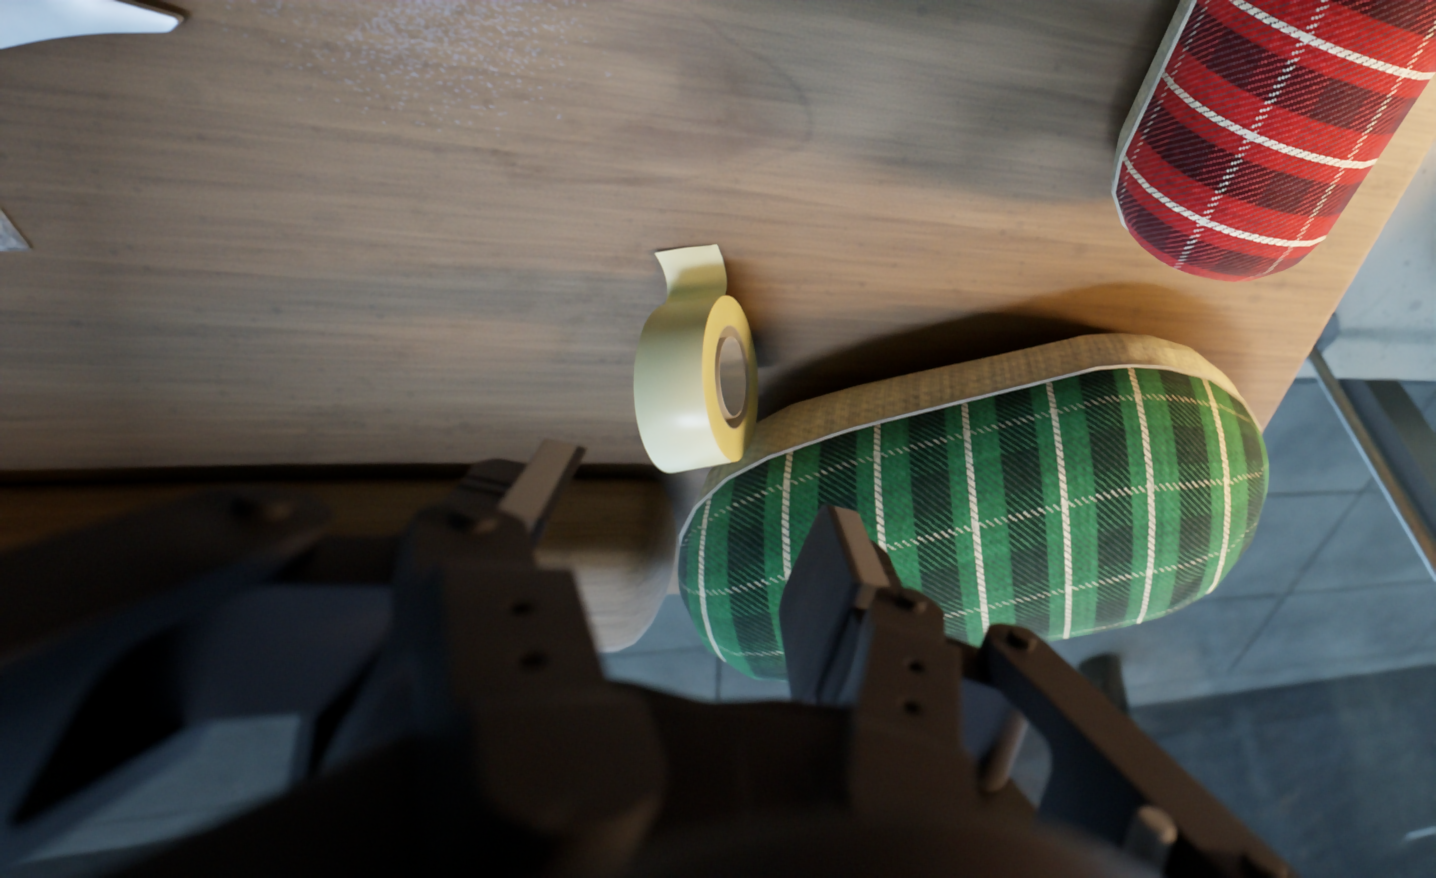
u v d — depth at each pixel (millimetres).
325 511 84
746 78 220
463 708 56
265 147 202
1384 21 185
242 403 245
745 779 71
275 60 190
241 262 218
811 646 124
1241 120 199
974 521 245
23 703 56
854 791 62
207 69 188
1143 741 105
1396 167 300
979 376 270
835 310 278
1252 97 196
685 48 211
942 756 71
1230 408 283
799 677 123
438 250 229
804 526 240
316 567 82
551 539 269
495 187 222
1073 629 286
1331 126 200
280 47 189
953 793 67
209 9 181
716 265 254
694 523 257
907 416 258
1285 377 365
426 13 192
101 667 62
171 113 192
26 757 59
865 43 222
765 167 238
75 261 207
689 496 318
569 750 55
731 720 78
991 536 247
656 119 221
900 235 265
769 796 70
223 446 252
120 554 67
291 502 81
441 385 258
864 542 139
